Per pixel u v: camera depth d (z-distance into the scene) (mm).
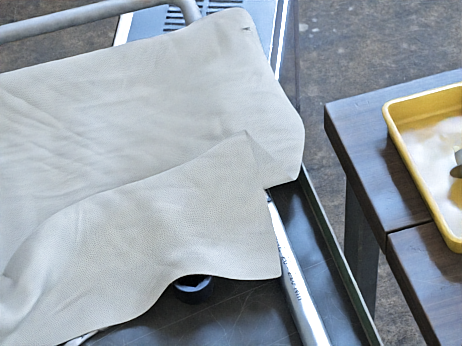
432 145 1179
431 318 1050
